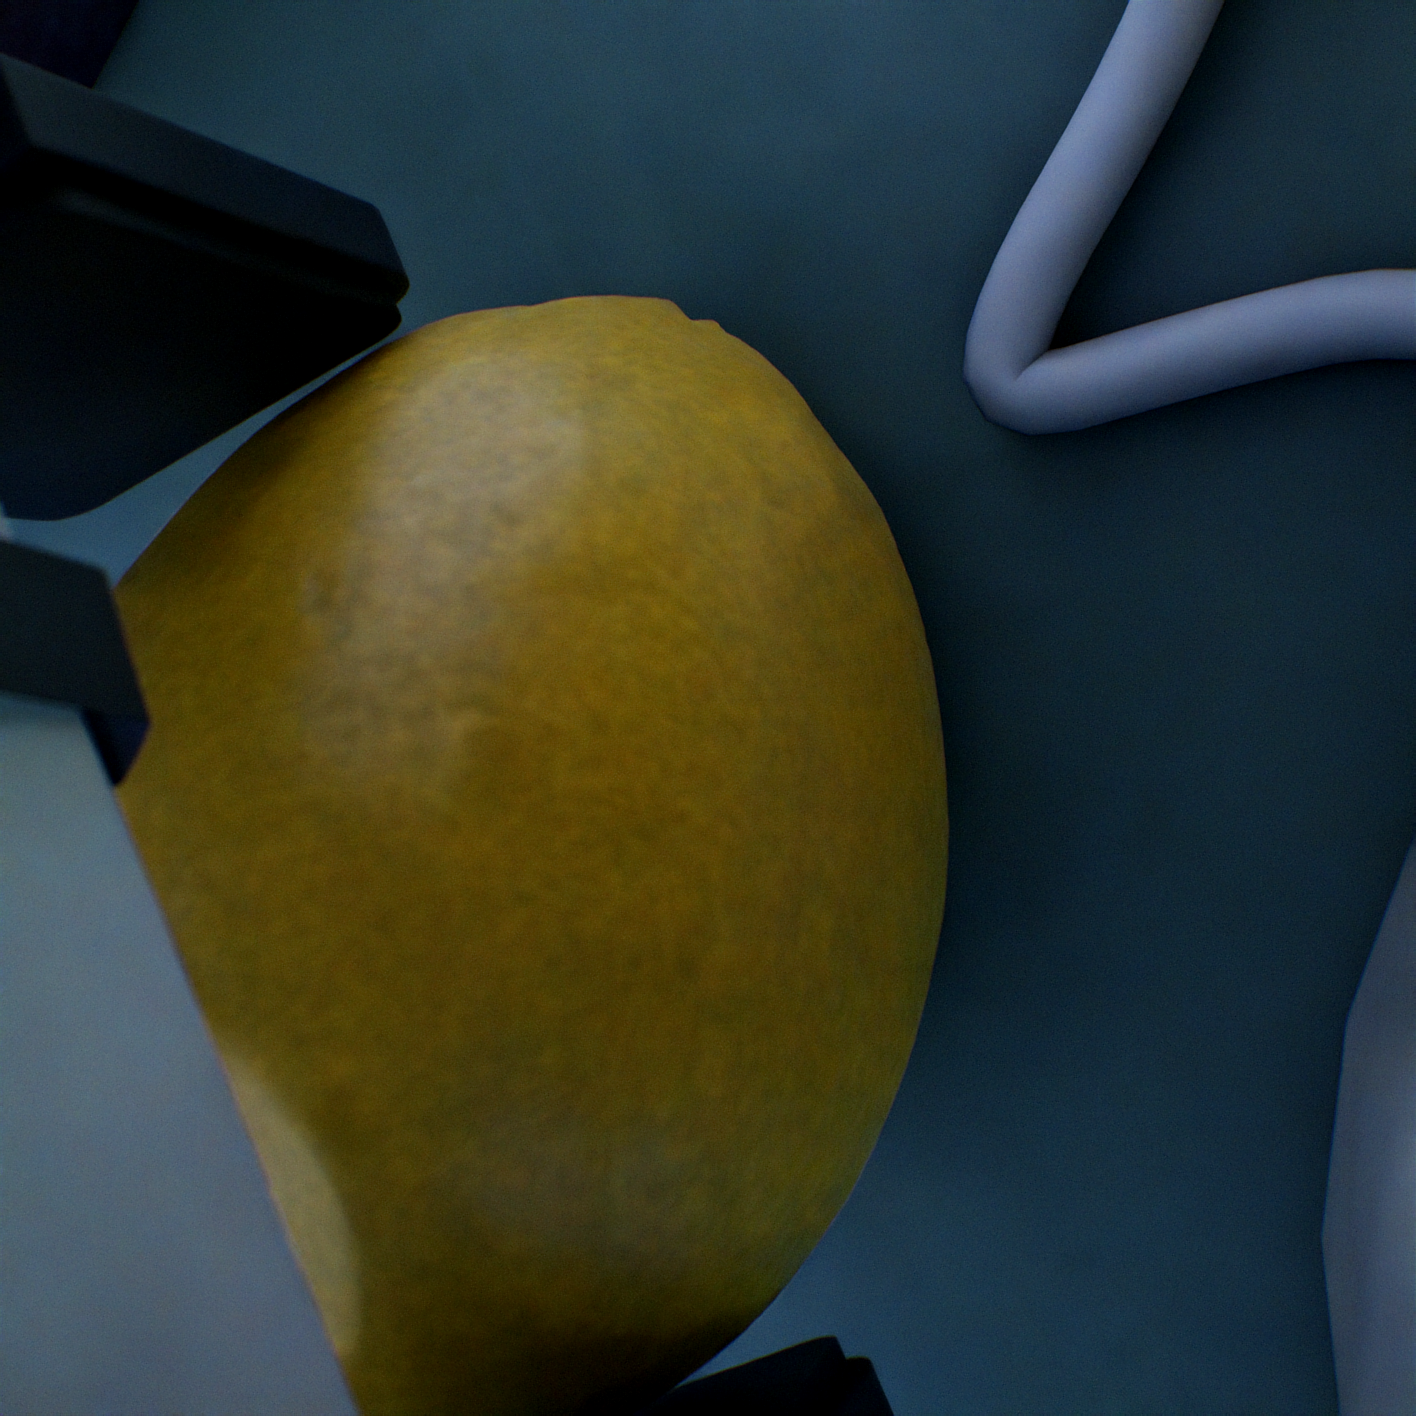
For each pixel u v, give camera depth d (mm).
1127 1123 149
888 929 111
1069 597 146
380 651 101
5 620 51
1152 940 147
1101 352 138
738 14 151
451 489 107
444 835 97
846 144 149
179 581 109
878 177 148
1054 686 147
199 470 173
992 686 149
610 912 98
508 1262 98
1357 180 136
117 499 176
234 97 168
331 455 111
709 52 152
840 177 149
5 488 124
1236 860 144
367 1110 96
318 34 164
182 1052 52
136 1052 50
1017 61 144
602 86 156
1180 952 146
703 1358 112
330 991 96
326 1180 96
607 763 100
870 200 149
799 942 105
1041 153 144
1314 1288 145
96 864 52
